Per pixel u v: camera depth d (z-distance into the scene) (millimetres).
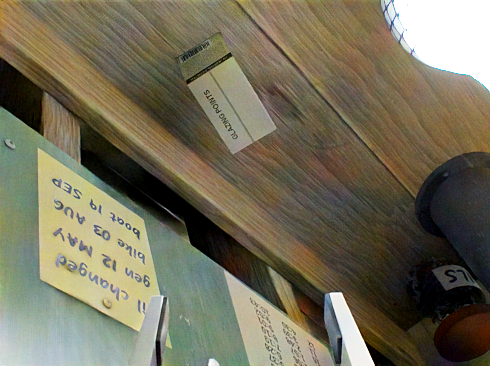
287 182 726
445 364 982
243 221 645
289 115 677
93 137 789
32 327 286
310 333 594
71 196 398
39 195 367
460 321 744
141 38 593
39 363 274
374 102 694
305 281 698
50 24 567
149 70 613
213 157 684
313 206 754
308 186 736
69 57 560
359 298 831
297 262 705
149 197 806
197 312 432
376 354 1023
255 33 617
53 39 558
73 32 576
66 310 315
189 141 666
